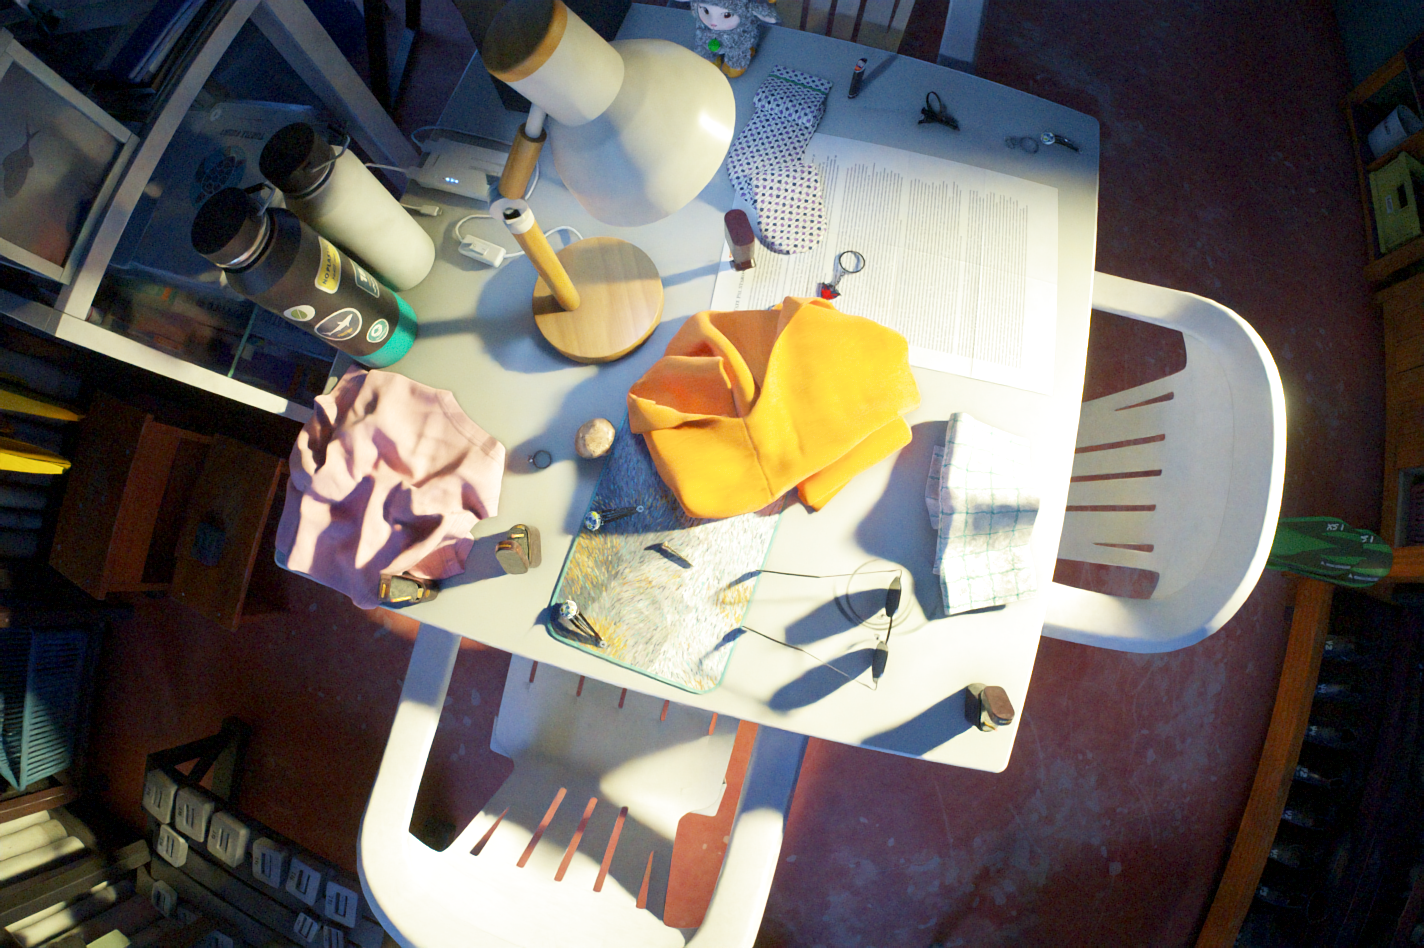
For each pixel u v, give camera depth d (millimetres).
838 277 690
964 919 1226
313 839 1244
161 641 1313
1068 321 688
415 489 623
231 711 1290
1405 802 1058
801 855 1256
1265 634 1322
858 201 709
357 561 620
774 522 651
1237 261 1481
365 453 640
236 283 441
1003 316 687
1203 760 1275
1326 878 1048
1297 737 1133
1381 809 1063
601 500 654
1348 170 1553
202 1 391
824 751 1293
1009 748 615
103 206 374
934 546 648
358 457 632
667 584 641
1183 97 1571
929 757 614
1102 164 1520
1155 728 1291
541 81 313
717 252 698
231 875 955
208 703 1291
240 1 414
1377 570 1017
